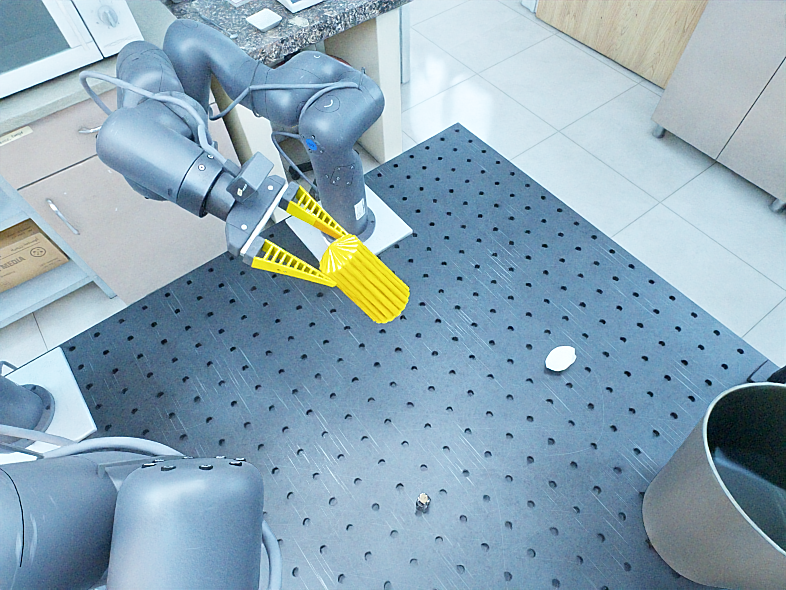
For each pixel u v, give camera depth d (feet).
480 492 2.626
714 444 2.346
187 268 6.239
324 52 7.357
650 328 3.111
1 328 6.292
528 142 7.810
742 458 2.305
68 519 0.776
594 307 3.204
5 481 0.735
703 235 6.727
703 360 2.985
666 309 3.179
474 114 8.210
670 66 8.069
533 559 2.452
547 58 8.969
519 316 3.186
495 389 2.929
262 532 0.955
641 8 7.941
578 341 3.078
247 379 3.013
